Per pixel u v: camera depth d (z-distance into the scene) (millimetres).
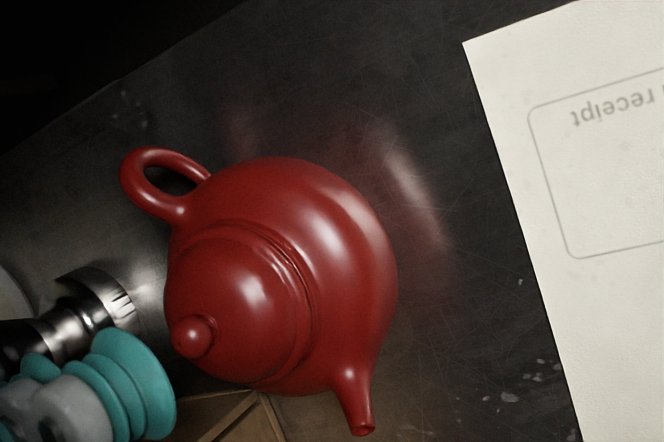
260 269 219
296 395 258
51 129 337
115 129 317
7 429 166
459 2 229
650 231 220
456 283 259
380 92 251
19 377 198
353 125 260
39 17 1530
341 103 260
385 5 241
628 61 208
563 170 227
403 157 255
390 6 240
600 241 228
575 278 236
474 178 244
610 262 229
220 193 243
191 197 253
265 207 233
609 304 233
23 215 366
